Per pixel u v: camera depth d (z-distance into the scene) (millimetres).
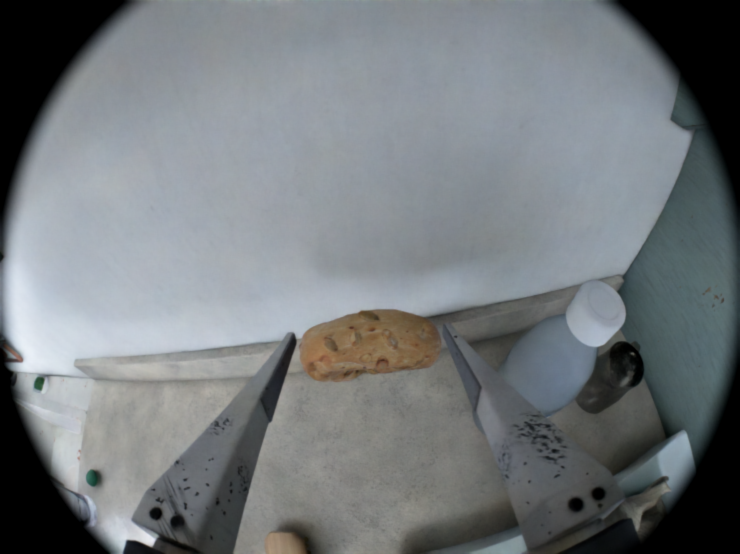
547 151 193
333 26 116
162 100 124
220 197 193
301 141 173
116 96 106
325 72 138
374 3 106
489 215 243
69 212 154
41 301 222
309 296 298
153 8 71
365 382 379
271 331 341
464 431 318
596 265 331
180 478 60
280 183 195
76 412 356
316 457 315
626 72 122
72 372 409
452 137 183
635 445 237
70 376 429
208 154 164
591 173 210
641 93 133
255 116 152
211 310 295
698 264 195
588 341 139
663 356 271
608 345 352
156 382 395
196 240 219
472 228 254
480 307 357
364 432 333
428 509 258
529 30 115
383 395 364
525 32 117
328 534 245
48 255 176
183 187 178
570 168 206
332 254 257
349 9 108
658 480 159
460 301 344
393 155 191
